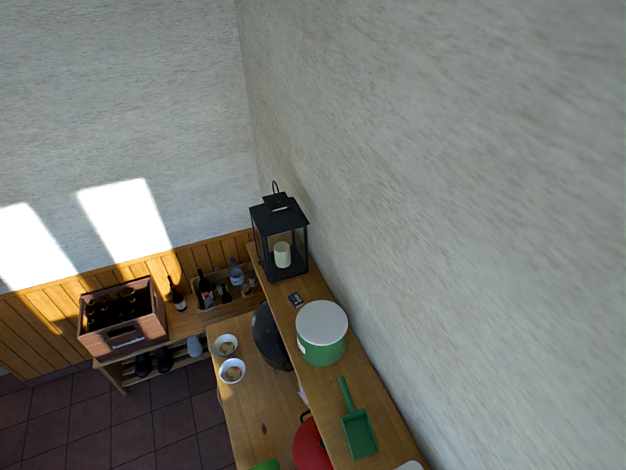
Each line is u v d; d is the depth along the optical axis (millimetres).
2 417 2219
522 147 390
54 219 1709
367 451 883
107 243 1911
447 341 642
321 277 1309
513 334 481
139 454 2075
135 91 1497
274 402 1529
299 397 1545
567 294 387
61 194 1647
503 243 454
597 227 337
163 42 1423
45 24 1244
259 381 1597
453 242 550
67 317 2123
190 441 2130
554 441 462
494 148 426
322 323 1006
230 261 2206
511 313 474
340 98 778
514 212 424
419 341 744
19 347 2122
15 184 1539
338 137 846
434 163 540
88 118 1490
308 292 1258
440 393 719
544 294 416
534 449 502
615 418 372
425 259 638
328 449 889
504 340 501
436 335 673
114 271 2046
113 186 1723
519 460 540
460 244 535
